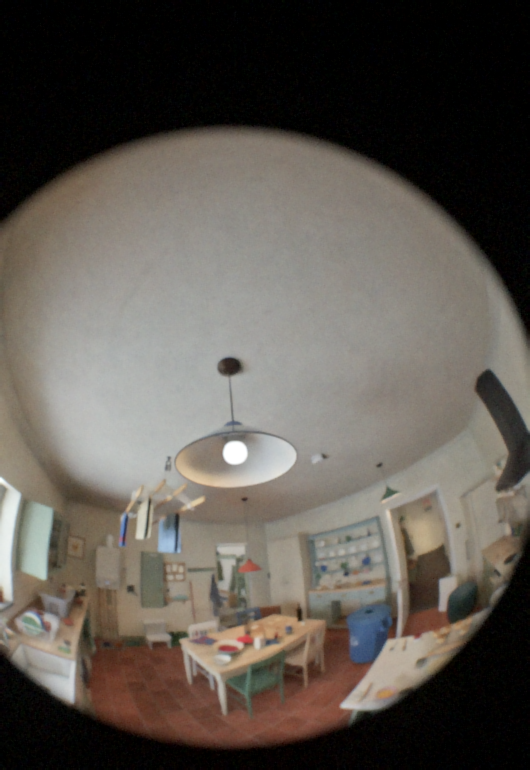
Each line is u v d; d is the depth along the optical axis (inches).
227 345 24.96
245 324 22.26
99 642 44.89
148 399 32.76
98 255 11.07
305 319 21.29
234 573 189.43
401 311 16.82
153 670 35.03
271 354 26.42
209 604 102.11
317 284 16.77
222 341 24.37
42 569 29.64
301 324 22.00
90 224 6.87
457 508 46.38
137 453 49.21
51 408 30.83
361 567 83.50
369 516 99.56
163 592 97.32
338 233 10.09
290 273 15.99
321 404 36.08
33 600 24.70
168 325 21.52
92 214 5.71
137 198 6.06
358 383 30.88
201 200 7.99
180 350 25.07
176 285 17.02
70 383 26.60
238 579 170.13
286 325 22.28
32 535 33.42
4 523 25.00
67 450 46.45
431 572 69.80
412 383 29.34
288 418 39.66
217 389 32.05
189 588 108.80
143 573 94.41
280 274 16.23
